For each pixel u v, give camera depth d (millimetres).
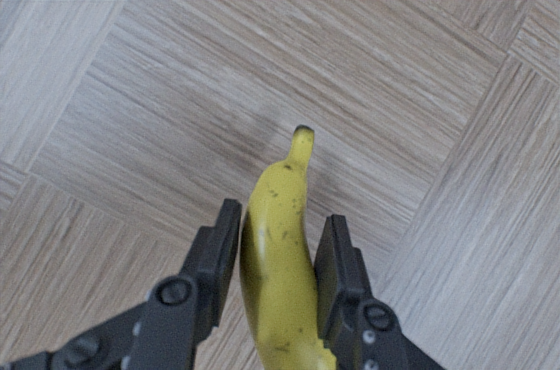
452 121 183
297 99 174
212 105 170
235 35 169
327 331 97
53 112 162
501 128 187
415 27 178
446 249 187
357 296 85
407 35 178
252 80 171
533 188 191
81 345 65
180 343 65
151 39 165
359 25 175
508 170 188
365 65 177
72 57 162
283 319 102
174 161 169
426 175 184
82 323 169
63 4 160
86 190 166
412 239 185
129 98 165
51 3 159
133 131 167
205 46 168
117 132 166
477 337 192
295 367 101
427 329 189
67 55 161
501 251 191
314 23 173
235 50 169
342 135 178
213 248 89
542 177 191
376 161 180
